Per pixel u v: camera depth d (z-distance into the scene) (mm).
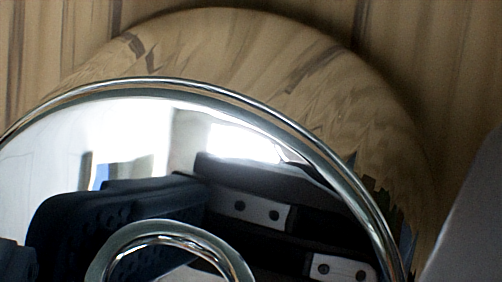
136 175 230
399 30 279
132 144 229
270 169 226
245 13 270
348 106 248
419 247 251
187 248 232
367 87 262
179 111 226
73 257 238
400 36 279
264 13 272
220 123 225
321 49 263
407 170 256
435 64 279
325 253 228
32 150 235
